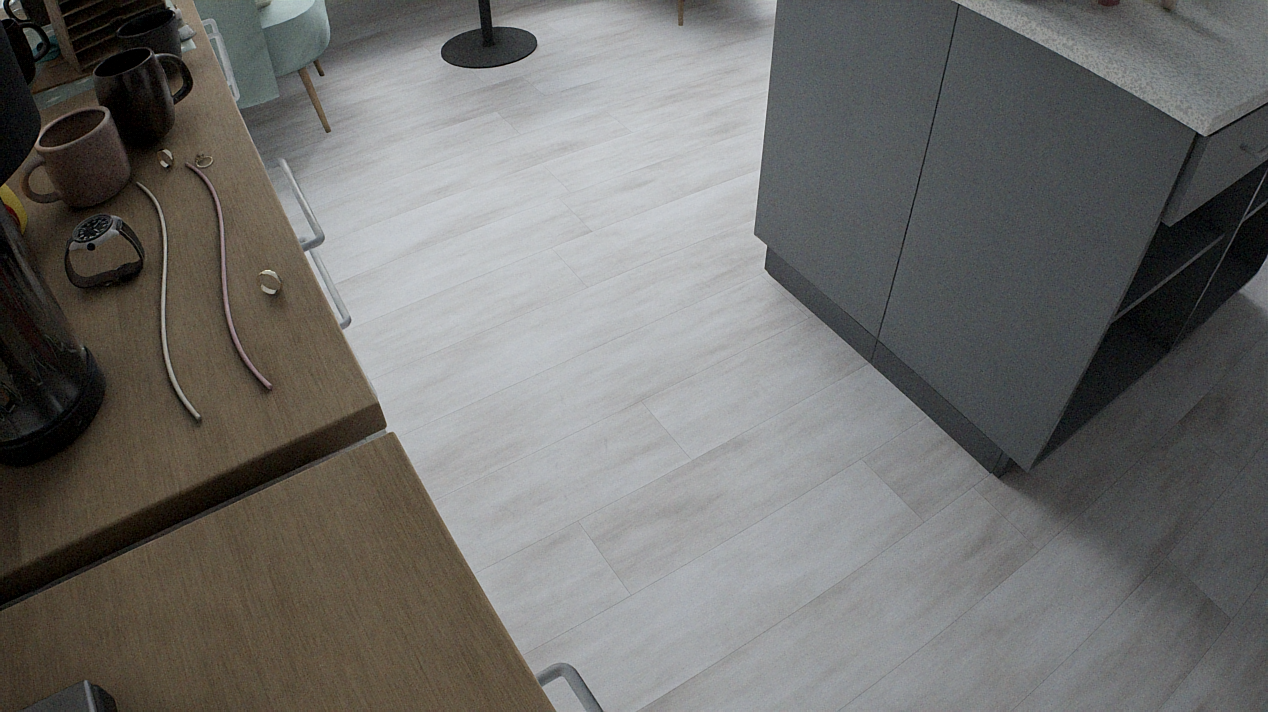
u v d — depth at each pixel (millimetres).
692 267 2083
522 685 433
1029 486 1598
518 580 1462
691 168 2407
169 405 574
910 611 1410
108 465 532
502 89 2775
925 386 1706
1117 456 1647
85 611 448
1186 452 1648
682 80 2813
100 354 612
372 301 1996
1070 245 1237
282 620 455
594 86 2781
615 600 1436
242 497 555
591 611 1420
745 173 2391
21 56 968
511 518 1557
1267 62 1088
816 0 1506
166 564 477
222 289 668
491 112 2658
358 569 482
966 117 1320
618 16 3231
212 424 561
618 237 2170
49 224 750
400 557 489
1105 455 1650
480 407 1754
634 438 1697
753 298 2001
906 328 1687
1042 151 1212
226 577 473
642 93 2742
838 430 1710
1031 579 1445
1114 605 1395
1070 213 1213
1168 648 1322
